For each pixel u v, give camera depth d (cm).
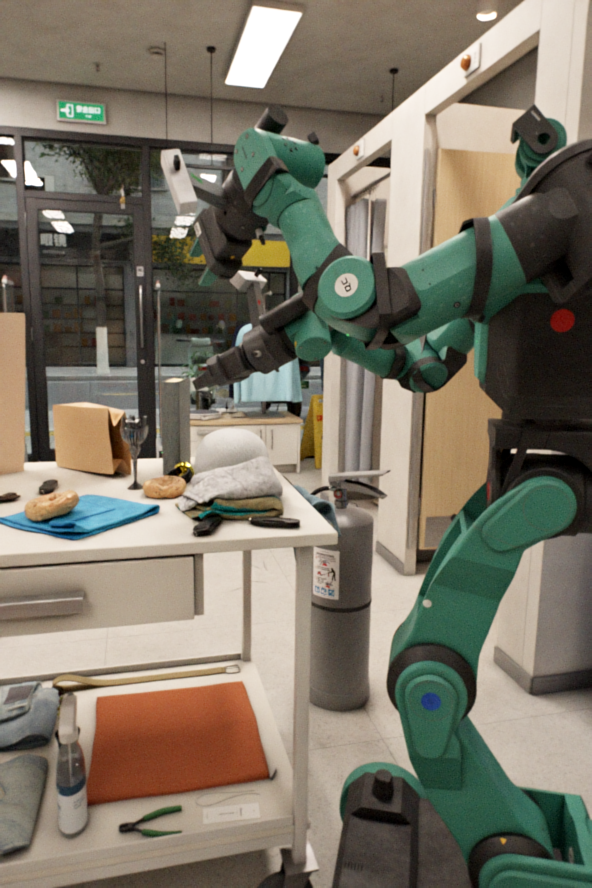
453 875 118.2
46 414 525.8
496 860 102.5
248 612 178.2
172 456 149.5
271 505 117.3
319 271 79.9
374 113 545.8
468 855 107.3
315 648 197.9
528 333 85.9
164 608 104.2
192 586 104.7
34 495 131.2
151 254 527.7
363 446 397.7
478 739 111.0
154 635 244.4
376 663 226.1
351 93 500.5
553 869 100.3
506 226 71.7
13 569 97.9
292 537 108.1
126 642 238.6
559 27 185.5
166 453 149.5
